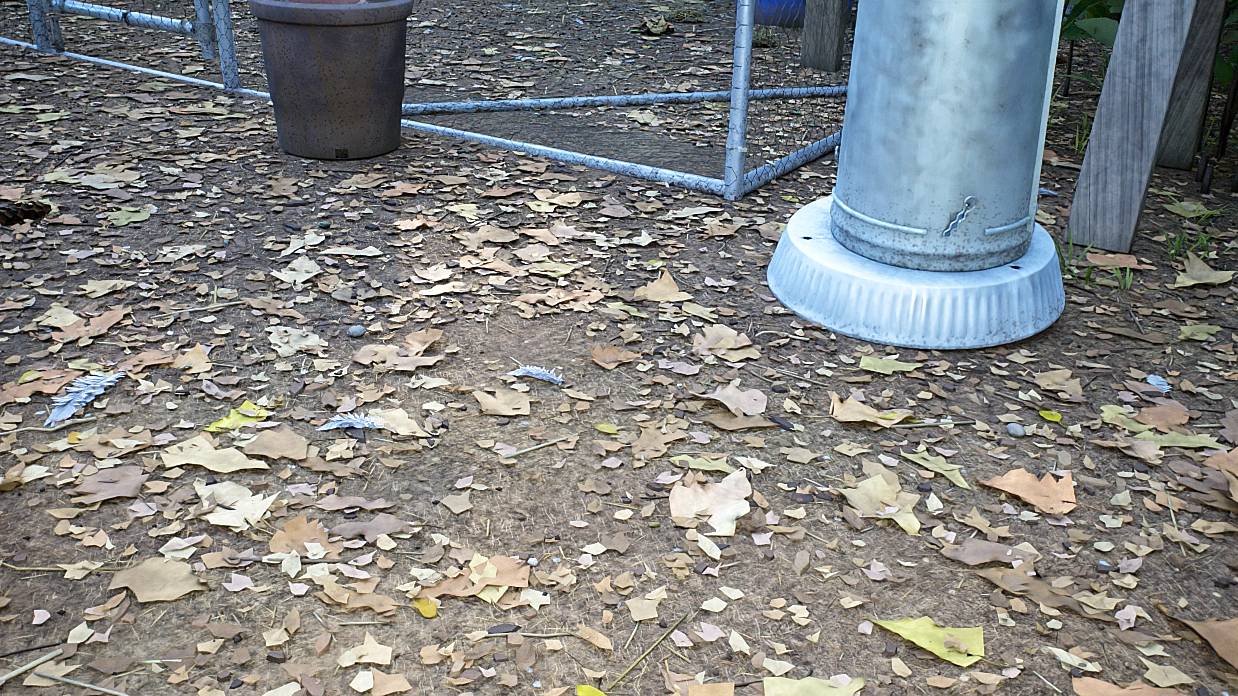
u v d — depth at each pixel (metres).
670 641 0.894
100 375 1.218
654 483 1.090
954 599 0.958
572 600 0.932
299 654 0.860
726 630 0.909
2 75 2.445
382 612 0.904
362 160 1.963
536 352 1.335
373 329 1.358
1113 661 0.898
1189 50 2.040
